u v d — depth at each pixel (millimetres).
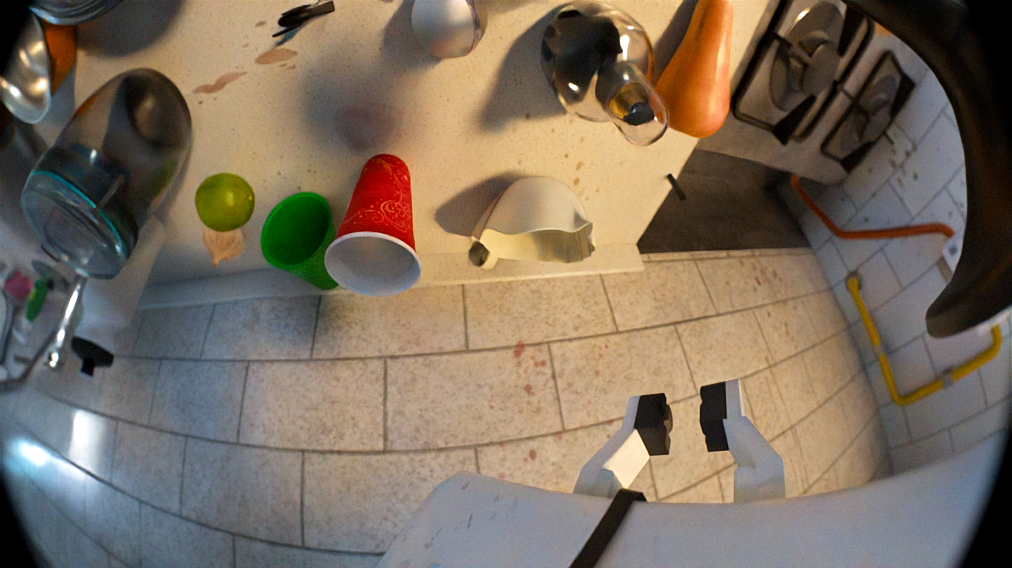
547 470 274
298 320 328
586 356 341
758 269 446
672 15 168
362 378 304
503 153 275
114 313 159
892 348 288
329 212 264
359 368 309
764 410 312
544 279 390
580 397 316
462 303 362
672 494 262
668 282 407
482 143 262
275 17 133
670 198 502
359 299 351
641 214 376
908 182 232
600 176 313
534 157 283
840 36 145
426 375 314
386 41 172
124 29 75
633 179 321
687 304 390
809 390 327
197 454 222
